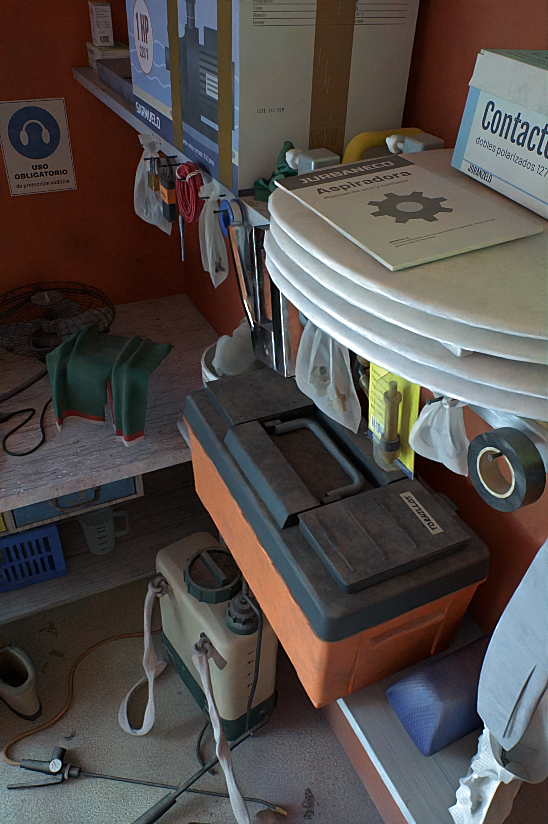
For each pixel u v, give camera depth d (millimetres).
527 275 471
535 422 486
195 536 1837
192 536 1838
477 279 466
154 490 2323
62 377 1450
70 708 1892
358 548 856
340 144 896
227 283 1786
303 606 853
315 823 1666
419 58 891
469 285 461
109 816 1663
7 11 1525
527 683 518
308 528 882
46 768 1723
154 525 2187
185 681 1941
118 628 2115
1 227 1794
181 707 1906
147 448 1510
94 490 1514
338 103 860
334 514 905
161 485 2345
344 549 854
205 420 1111
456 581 879
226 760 1597
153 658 1751
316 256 520
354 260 497
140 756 1787
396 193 583
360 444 1031
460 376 467
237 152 841
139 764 1771
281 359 788
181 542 1818
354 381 1236
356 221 539
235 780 1746
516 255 494
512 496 473
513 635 519
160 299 2117
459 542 871
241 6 741
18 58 1588
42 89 1649
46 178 1771
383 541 867
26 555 2025
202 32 851
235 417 1077
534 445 466
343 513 907
